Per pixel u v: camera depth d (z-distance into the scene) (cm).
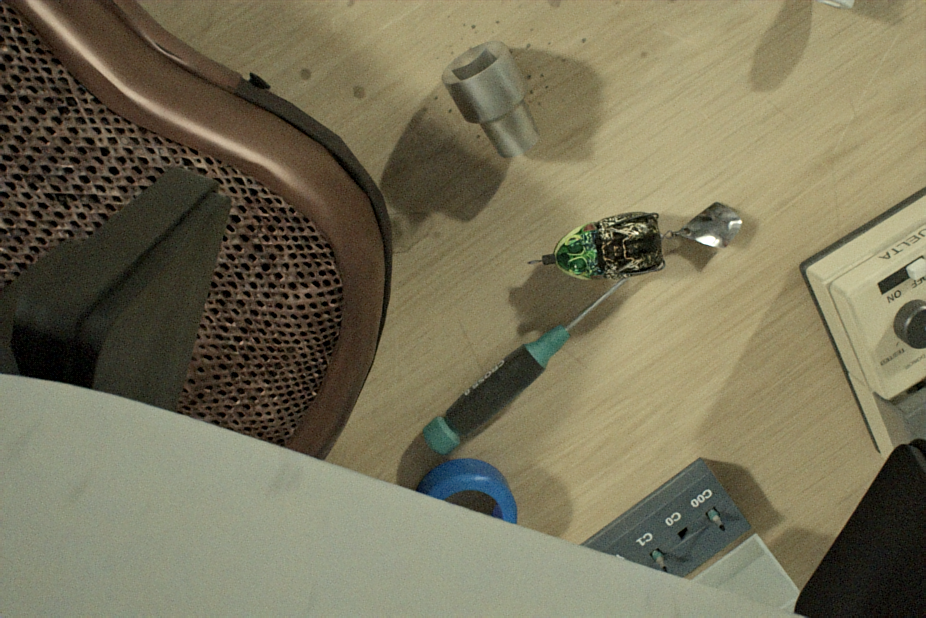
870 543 11.7
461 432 46.4
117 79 33.3
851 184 46.9
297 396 37.2
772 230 47.1
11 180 32.3
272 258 34.9
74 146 32.4
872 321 43.6
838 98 45.3
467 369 47.0
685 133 44.8
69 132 32.3
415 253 44.8
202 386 35.4
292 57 41.1
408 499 5.0
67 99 32.3
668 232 45.7
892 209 46.9
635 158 44.8
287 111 39.2
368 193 39.9
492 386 45.8
